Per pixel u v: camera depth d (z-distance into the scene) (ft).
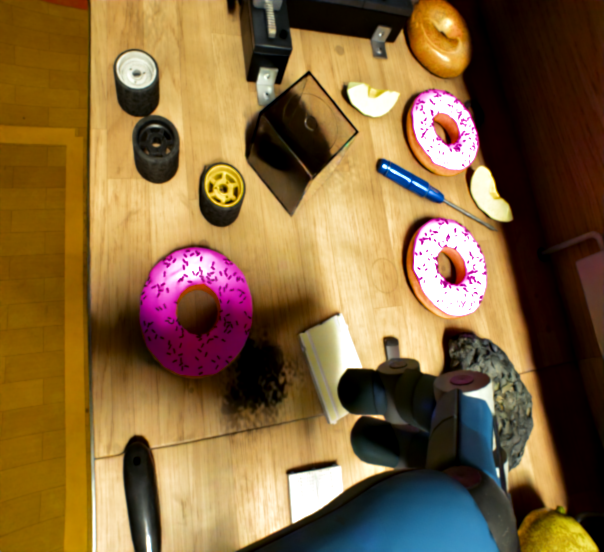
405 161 1.765
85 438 3.535
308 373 1.391
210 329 1.326
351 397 0.754
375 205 1.657
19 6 4.350
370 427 0.800
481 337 1.655
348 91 1.667
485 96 2.041
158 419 1.212
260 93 1.608
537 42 1.893
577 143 1.735
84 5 4.585
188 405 1.248
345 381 0.768
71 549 3.309
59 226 3.913
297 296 1.450
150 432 1.196
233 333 1.230
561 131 1.802
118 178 1.357
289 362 1.378
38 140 4.049
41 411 3.483
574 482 1.619
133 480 1.109
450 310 1.523
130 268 1.297
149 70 1.381
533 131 1.940
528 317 1.761
